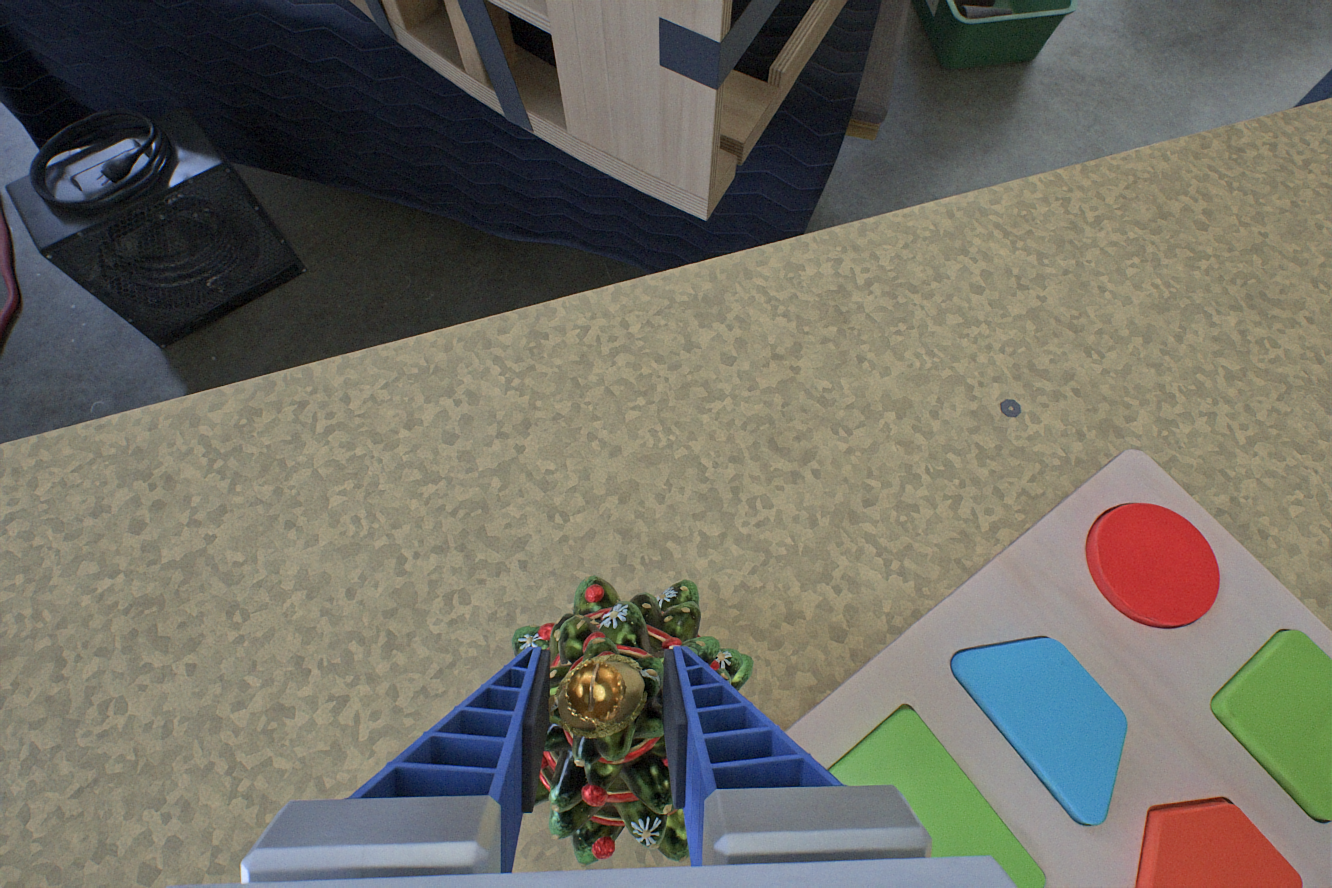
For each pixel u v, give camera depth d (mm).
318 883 72
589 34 720
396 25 945
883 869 77
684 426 314
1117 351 334
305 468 302
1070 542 291
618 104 782
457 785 103
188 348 1348
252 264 1326
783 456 309
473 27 818
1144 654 274
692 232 1174
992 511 301
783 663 275
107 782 254
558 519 296
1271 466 312
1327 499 307
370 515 295
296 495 297
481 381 320
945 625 276
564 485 302
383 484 300
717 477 305
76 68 1236
